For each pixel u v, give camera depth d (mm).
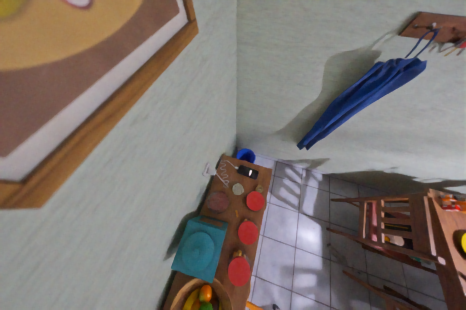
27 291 158
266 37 576
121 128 212
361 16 442
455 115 626
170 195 427
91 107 162
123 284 325
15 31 103
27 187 126
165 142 328
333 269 1306
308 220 1498
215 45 437
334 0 429
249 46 628
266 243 1399
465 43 408
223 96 666
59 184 147
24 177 127
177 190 465
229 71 647
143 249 365
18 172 123
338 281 1266
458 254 767
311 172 1753
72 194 174
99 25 148
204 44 373
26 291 157
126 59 185
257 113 1045
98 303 267
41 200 137
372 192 1640
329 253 1363
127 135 226
